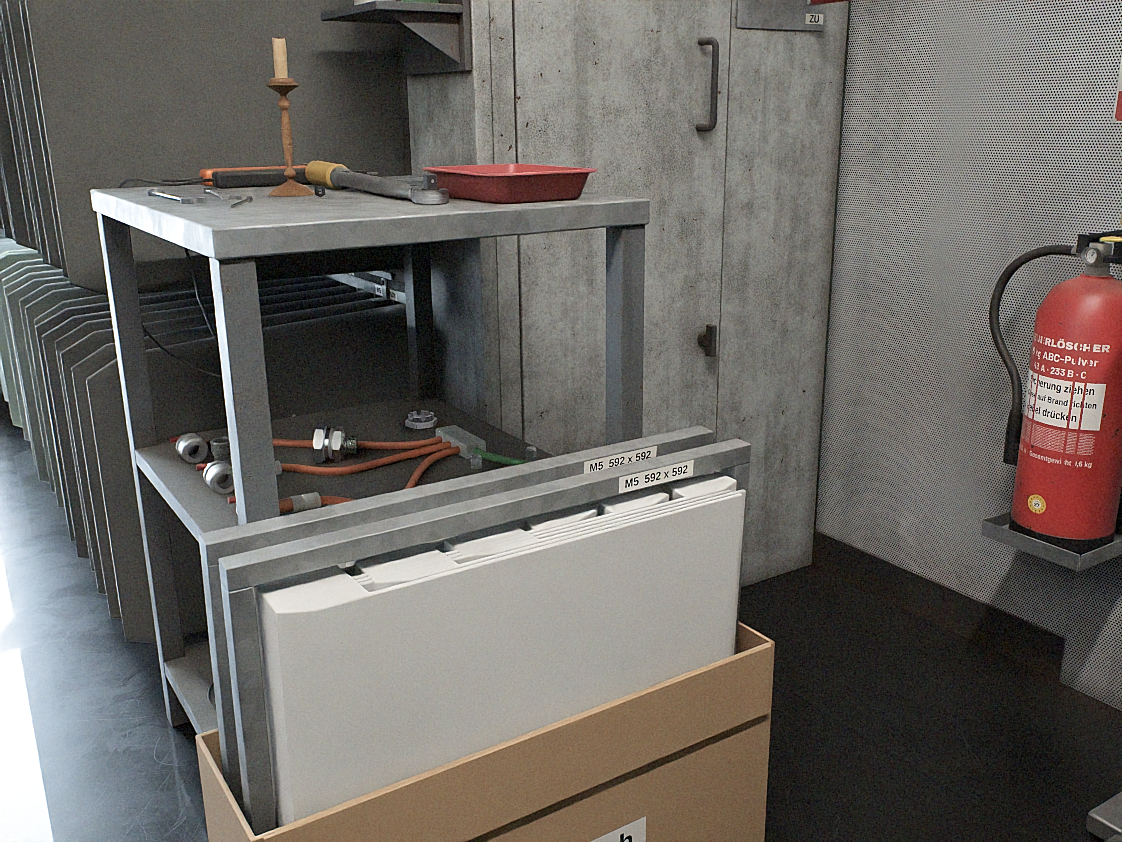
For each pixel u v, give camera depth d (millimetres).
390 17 1583
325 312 1924
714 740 1193
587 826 1112
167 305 2057
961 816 1457
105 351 1731
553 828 1085
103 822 1466
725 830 1244
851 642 1931
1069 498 1548
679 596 1107
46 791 1535
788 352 2063
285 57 1281
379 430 1627
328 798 929
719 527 1111
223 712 977
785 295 2021
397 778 965
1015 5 1658
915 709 1715
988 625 1894
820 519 2216
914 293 1913
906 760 1582
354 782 939
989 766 1566
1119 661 1694
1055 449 1542
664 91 1747
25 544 2417
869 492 2086
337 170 1390
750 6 1800
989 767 1564
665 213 1810
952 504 1920
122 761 1602
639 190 1767
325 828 924
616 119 1708
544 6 1587
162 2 1570
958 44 1754
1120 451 1533
